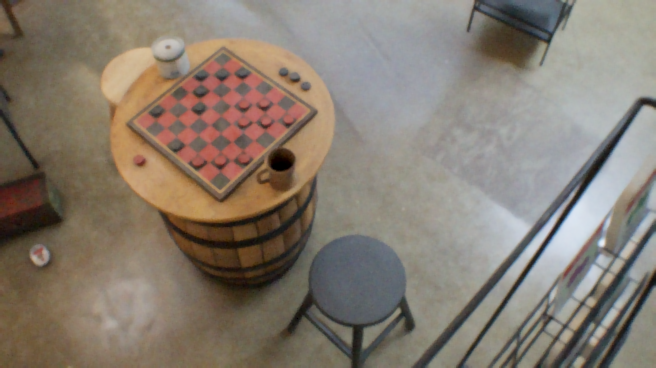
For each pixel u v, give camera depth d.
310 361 2.135
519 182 2.521
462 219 2.431
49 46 2.958
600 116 2.705
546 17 2.820
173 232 1.986
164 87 1.870
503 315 2.217
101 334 2.187
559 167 2.560
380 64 2.872
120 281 2.298
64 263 2.337
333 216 2.443
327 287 1.808
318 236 2.396
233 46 1.959
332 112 1.813
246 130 1.760
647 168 0.898
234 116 1.787
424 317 2.217
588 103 2.745
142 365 2.127
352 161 2.582
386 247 1.874
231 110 1.799
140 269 2.324
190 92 1.837
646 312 2.212
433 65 2.868
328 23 3.020
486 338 2.172
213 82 1.858
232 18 3.044
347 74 2.840
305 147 1.746
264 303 2.250
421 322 2.207
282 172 1.591
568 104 2.742
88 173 2.558
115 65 2.283
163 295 2.268
